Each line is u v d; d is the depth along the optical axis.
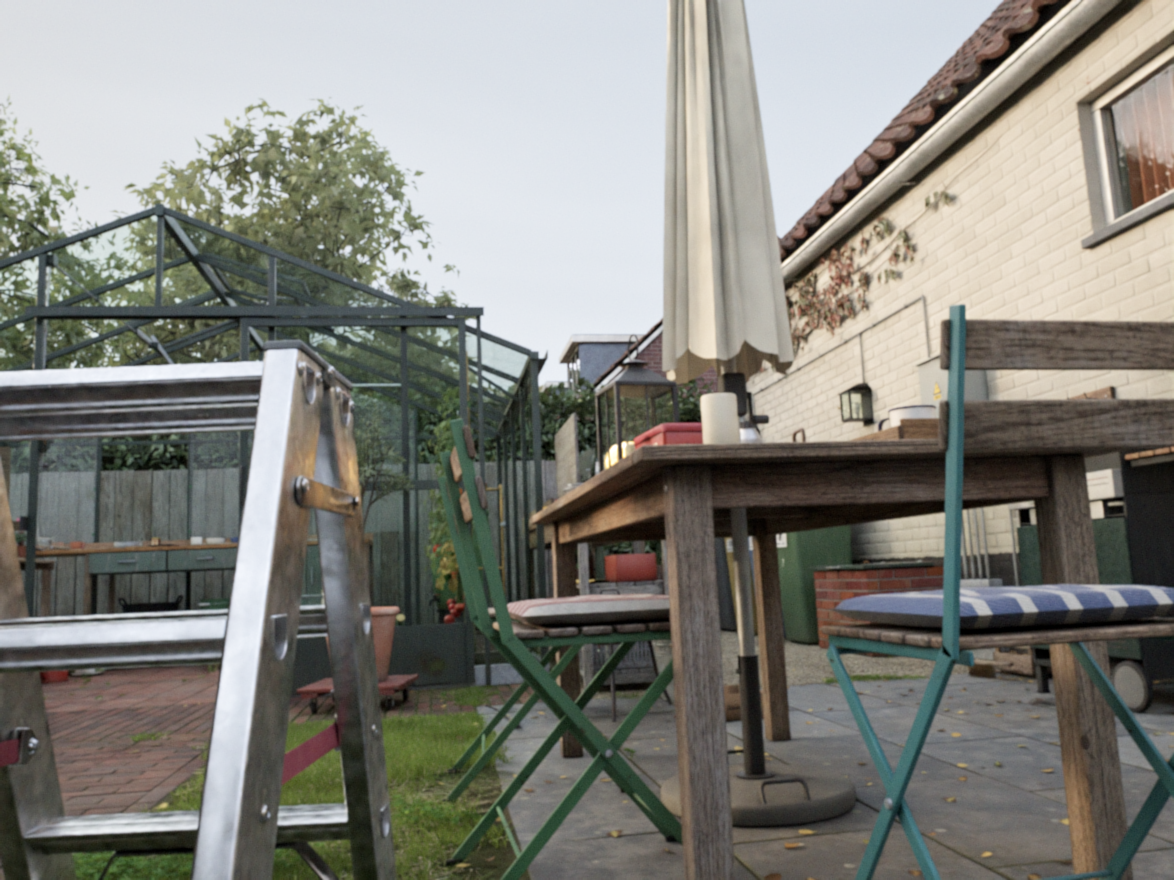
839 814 2.064
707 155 2.311
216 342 24.449
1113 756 1.544
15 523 4.665
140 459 9.861
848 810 2.095
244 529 0.759
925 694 1.063
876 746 1.197
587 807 2.256
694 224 2.323
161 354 7.034
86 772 2.969
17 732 1.044
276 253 5.043
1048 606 1.091
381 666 4.219
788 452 1.467
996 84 4.716
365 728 1.043
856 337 6.678
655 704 3.929
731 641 7.008
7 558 1.050
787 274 7.593
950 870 1.678
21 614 1.072
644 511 1.758
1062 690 1.589
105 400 0.853
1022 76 4.578
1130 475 3.280
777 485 1.535
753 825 2.008
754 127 2.362
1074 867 1.566
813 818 2.021
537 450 5.115
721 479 1.521
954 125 5.118
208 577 8.145
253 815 0.680
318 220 22.576
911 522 5.957
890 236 6.153
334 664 1.019
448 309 5.089
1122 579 3.262
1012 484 1.604
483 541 1.558
